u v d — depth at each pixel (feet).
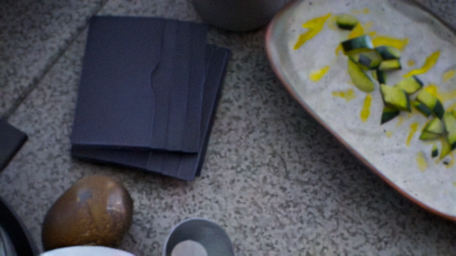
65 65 1.648
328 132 1.498
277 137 1.599
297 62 1.579
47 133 1.588
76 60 1.654
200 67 1.600
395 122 1.533
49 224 1.401
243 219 1.533
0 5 1.704
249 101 1.628
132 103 1.547
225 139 1.594
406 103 1.516
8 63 1.648
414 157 1.507
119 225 1.383
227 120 1.610
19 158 1.567
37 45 1.666
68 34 1.678
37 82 1.642
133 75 1.570
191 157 1.548
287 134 1.602
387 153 1.507
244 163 1.576
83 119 1.532
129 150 1.533
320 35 1.599
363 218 1.541
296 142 1.596
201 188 1.554
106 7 1.706
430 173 1.497
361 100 1.547
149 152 1.532
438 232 1.535
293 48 1.590
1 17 1.692
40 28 1.682
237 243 1.515
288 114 1.619
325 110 1.539
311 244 1.518
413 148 1.516
